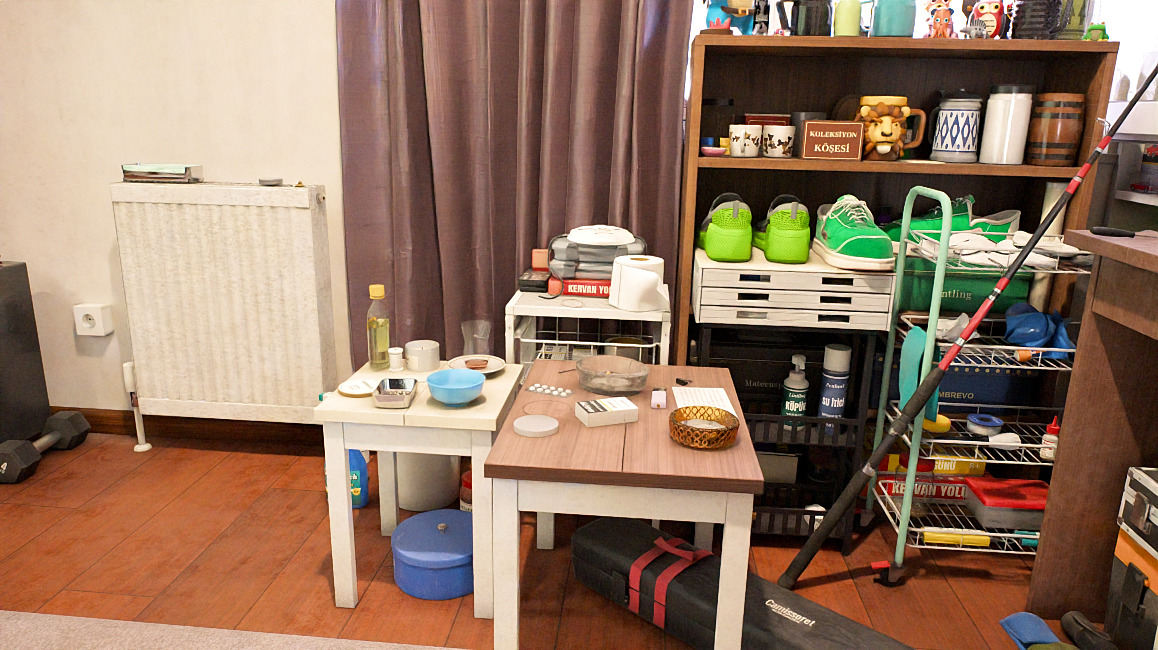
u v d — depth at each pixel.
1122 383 1.334
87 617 1.410
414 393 1.396
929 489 1.764
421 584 1.478
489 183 1.839
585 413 1.246
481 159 1.900
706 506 1.100
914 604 1.501
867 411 1.719
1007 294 1.662
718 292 1.526
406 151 1.827
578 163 1.794
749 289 1.520
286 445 2.152
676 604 1.362
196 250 1.905
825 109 1.790
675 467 1.102
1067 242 1.312
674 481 1.082
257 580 1.534
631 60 1.714
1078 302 1.876
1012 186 1.796
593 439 1.194
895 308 1.629
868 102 1.606
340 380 2.107
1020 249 1.374
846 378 1.611
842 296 1.506
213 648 1.328
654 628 1.416
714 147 1.835
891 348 1.652
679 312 1.720
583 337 1.900
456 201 1.872
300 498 1.861
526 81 1.736
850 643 1.213
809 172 1.830
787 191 1.845
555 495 1.117
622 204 1.795
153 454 2.078
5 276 1.972
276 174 1.977
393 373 1.536
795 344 1.738
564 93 1.766
